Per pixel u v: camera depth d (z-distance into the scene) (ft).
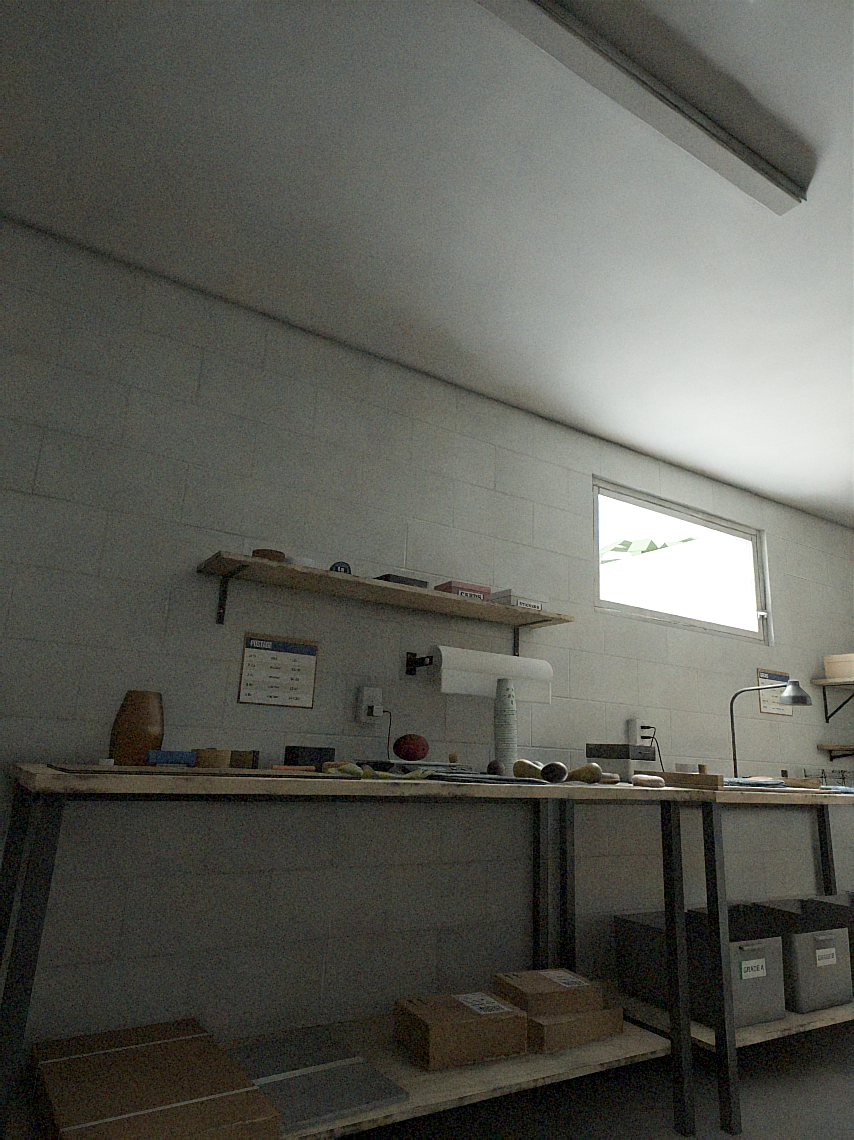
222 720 7.210
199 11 5.000
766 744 11.834
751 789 7.679
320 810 7.573
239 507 7.741
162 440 7.435
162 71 5.449
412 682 8.471
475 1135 6.380
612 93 5.282
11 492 6.599
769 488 12.789
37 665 6.441
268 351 8.298
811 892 11.698
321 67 5.350
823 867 11.790
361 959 7.503
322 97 5.589
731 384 9.420
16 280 6.983
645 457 11.608
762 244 6.921
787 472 12.081
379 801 7.739
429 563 8.932
